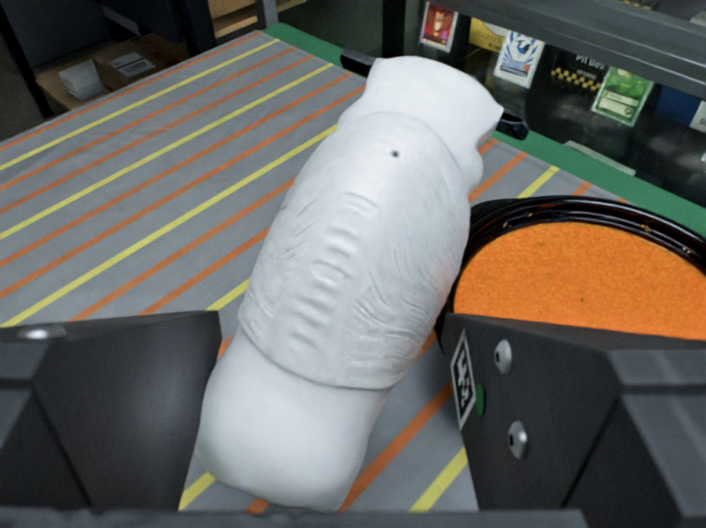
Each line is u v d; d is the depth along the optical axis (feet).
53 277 1.238
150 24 3.121
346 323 0.384
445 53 4.032
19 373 0.184
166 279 1.225
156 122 1.673
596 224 1.083
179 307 1.169
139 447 0.289
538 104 3.699
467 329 0.413
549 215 1.089
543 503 0.258
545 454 0.258
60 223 1.364
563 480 0.237
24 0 7.554
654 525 0.170
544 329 0.305
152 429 0.310
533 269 1.009
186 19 2.906
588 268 1.007
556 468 0.245
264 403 0.409
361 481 0.904
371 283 0.376
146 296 1.192
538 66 3.540
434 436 0.955
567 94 3.501
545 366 0.260
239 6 3.257
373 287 0.378
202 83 1.831
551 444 0.251
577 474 0.223
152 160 1.537
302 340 0.392
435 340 1.094
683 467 0.169
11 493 0.173
